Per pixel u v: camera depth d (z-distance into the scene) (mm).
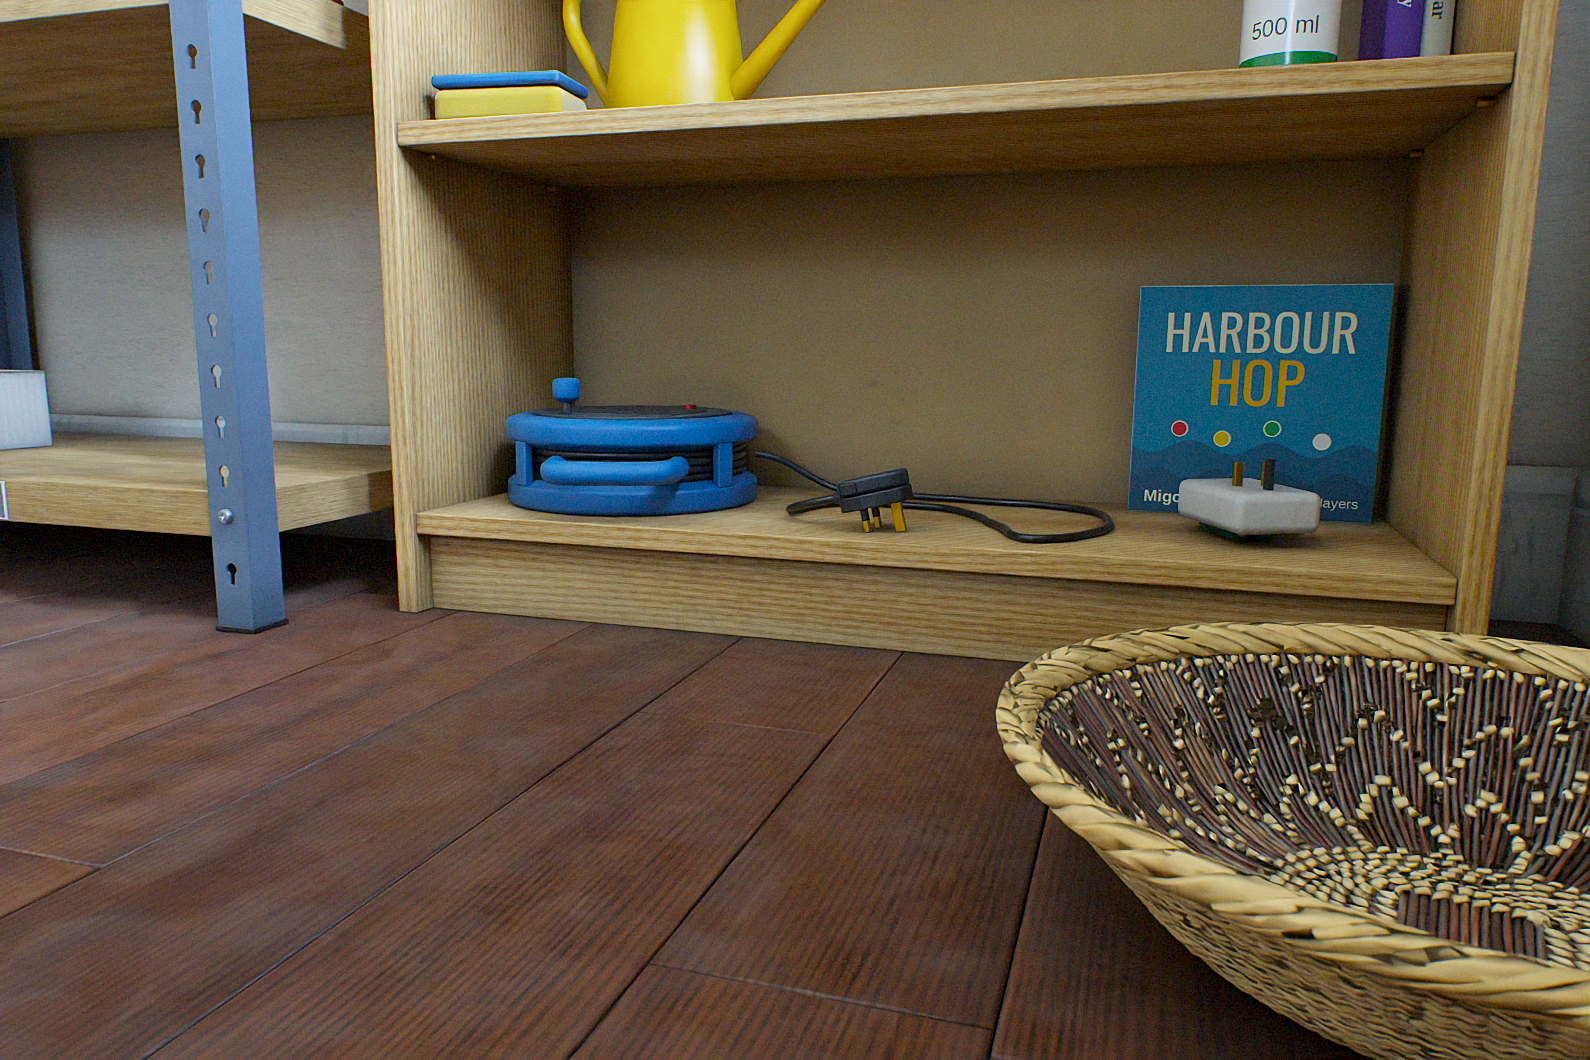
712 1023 376
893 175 1016
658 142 857
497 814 542
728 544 844
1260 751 545
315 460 1090
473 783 580
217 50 805
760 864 492
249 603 867
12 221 1375
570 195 1139
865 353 1069
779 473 1115
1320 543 813
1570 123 886
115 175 1342
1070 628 792
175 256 1333
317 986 397
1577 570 893
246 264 842
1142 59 955
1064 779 370
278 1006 384
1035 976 406
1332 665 572
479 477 1014
